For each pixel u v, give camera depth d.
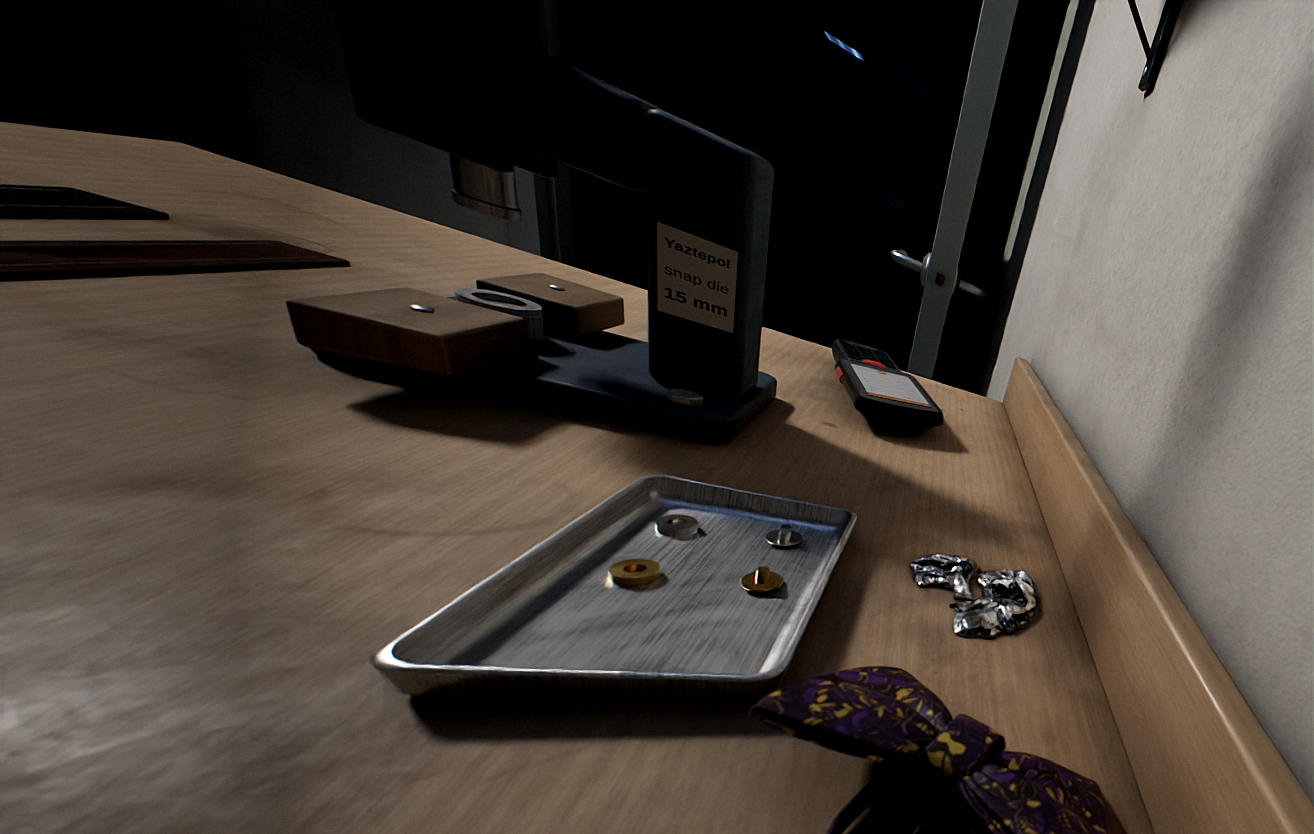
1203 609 0.217
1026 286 0.771
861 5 5.584
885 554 0.264
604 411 0.257
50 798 0.093
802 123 8.902
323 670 0.125
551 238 1.193
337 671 0.126
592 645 0.155
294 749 0.111
